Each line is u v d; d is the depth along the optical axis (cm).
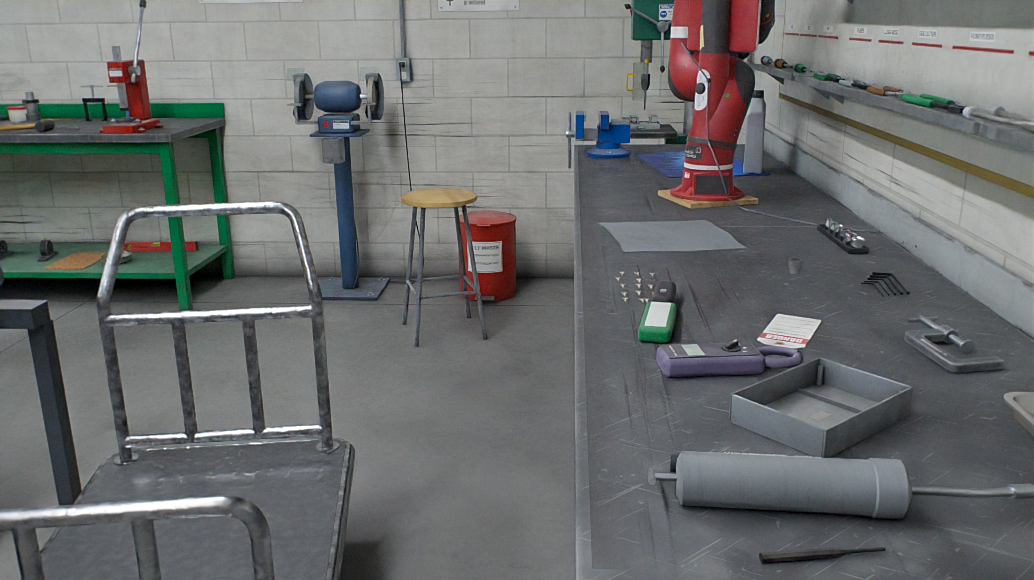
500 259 455.0
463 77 472.0
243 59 476.7
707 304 163.3
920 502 96.5
